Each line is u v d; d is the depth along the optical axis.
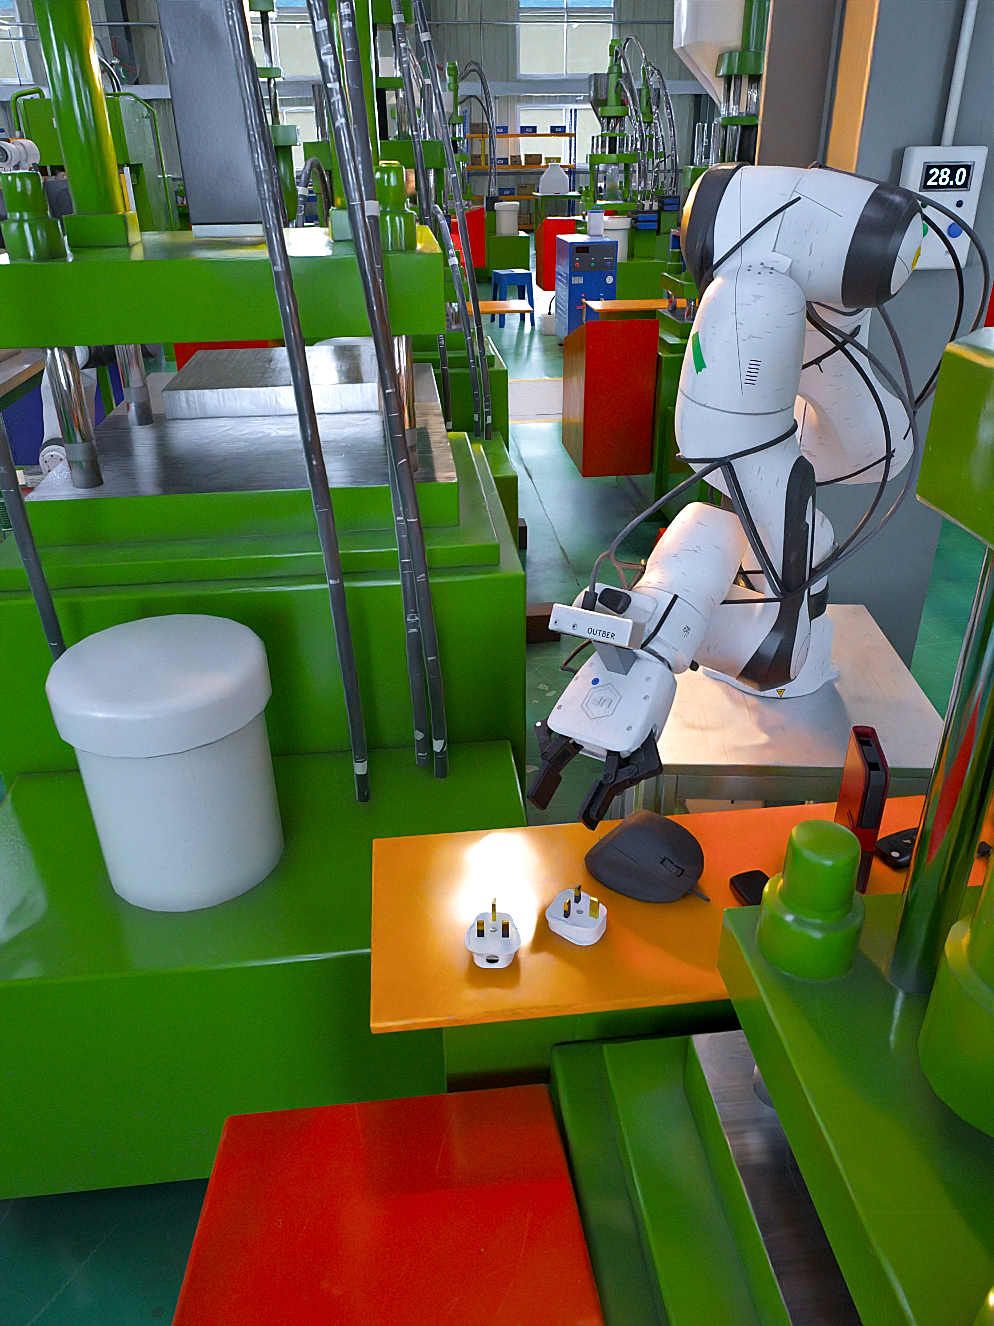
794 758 1.157
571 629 0.893
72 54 1.500
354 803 1.576
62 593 1.543
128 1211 1.490
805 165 1.832
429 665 1.526
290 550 1.586
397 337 1.570
